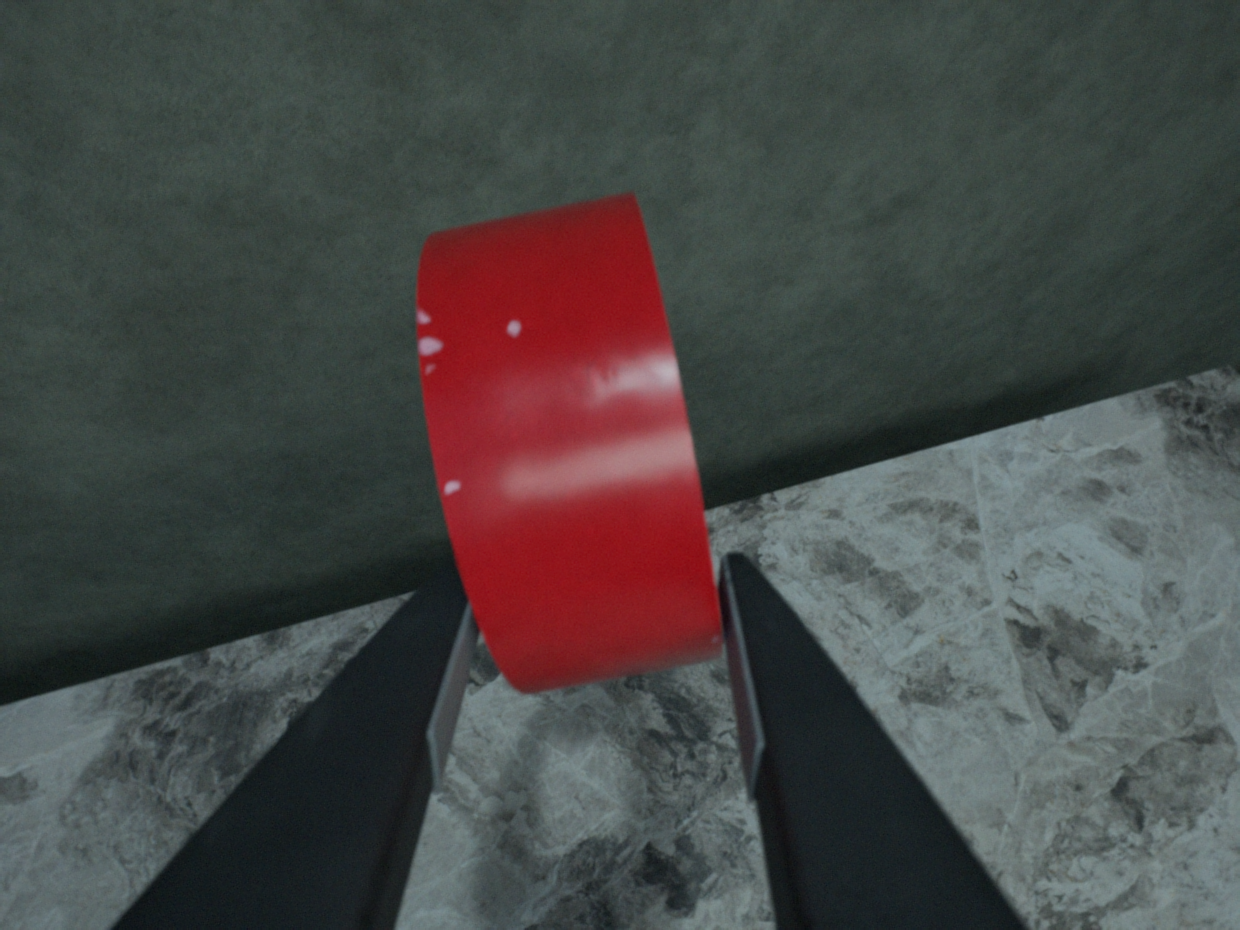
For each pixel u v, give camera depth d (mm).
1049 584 587
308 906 100
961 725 525
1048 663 552
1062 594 582
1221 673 554
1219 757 521
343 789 117
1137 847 488
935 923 102
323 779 118
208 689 514
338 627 541
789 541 596
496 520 146
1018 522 615
